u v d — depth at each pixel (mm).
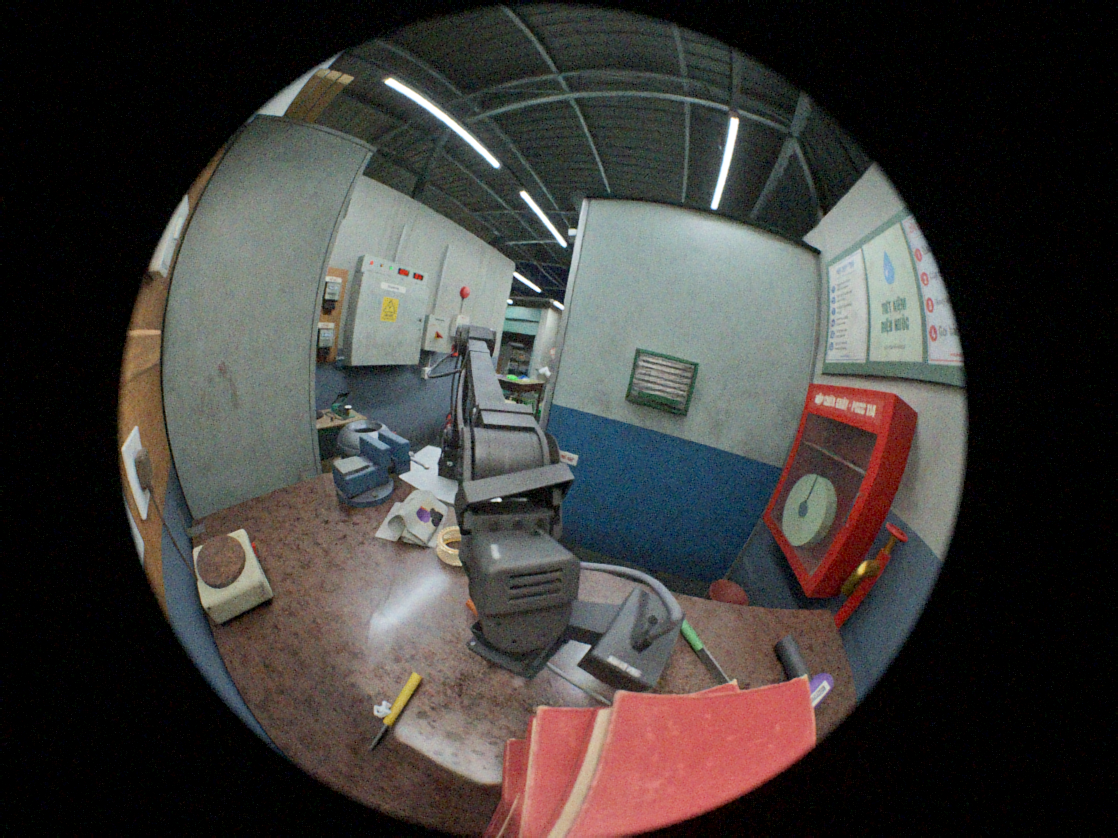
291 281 340
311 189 251
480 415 219
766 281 951
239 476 310
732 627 285
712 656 235
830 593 360
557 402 1580
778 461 1099
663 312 1245
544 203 4184
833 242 515
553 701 188
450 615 295
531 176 3224
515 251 7865
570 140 2060
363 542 375
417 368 2463
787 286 894
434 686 179
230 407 276
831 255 577
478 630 192
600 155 2264
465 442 176
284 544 277
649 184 2605
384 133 1657
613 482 1529
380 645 207
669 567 1465
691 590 1307
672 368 1286
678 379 1269
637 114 1242
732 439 1209
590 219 1272
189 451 165
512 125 1852
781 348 999
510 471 182
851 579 247
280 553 255
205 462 212
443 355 2764
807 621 229
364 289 1470
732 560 1279
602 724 63
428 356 2497
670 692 188
